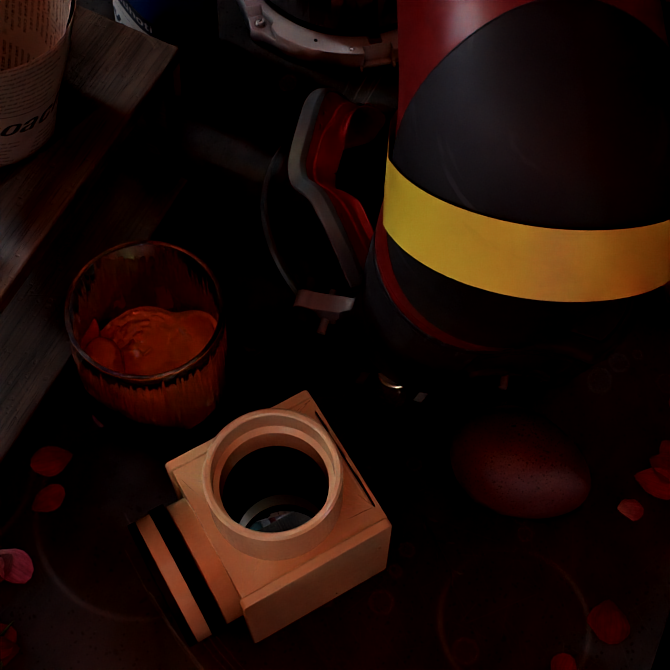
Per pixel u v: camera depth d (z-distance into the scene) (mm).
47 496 616
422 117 337
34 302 658
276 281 689
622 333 437
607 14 327
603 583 618
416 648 595
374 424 651
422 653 594
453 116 326
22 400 630
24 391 633
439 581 612
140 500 621
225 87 753
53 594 595
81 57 587
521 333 379
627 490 644
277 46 760
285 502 573
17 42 567
